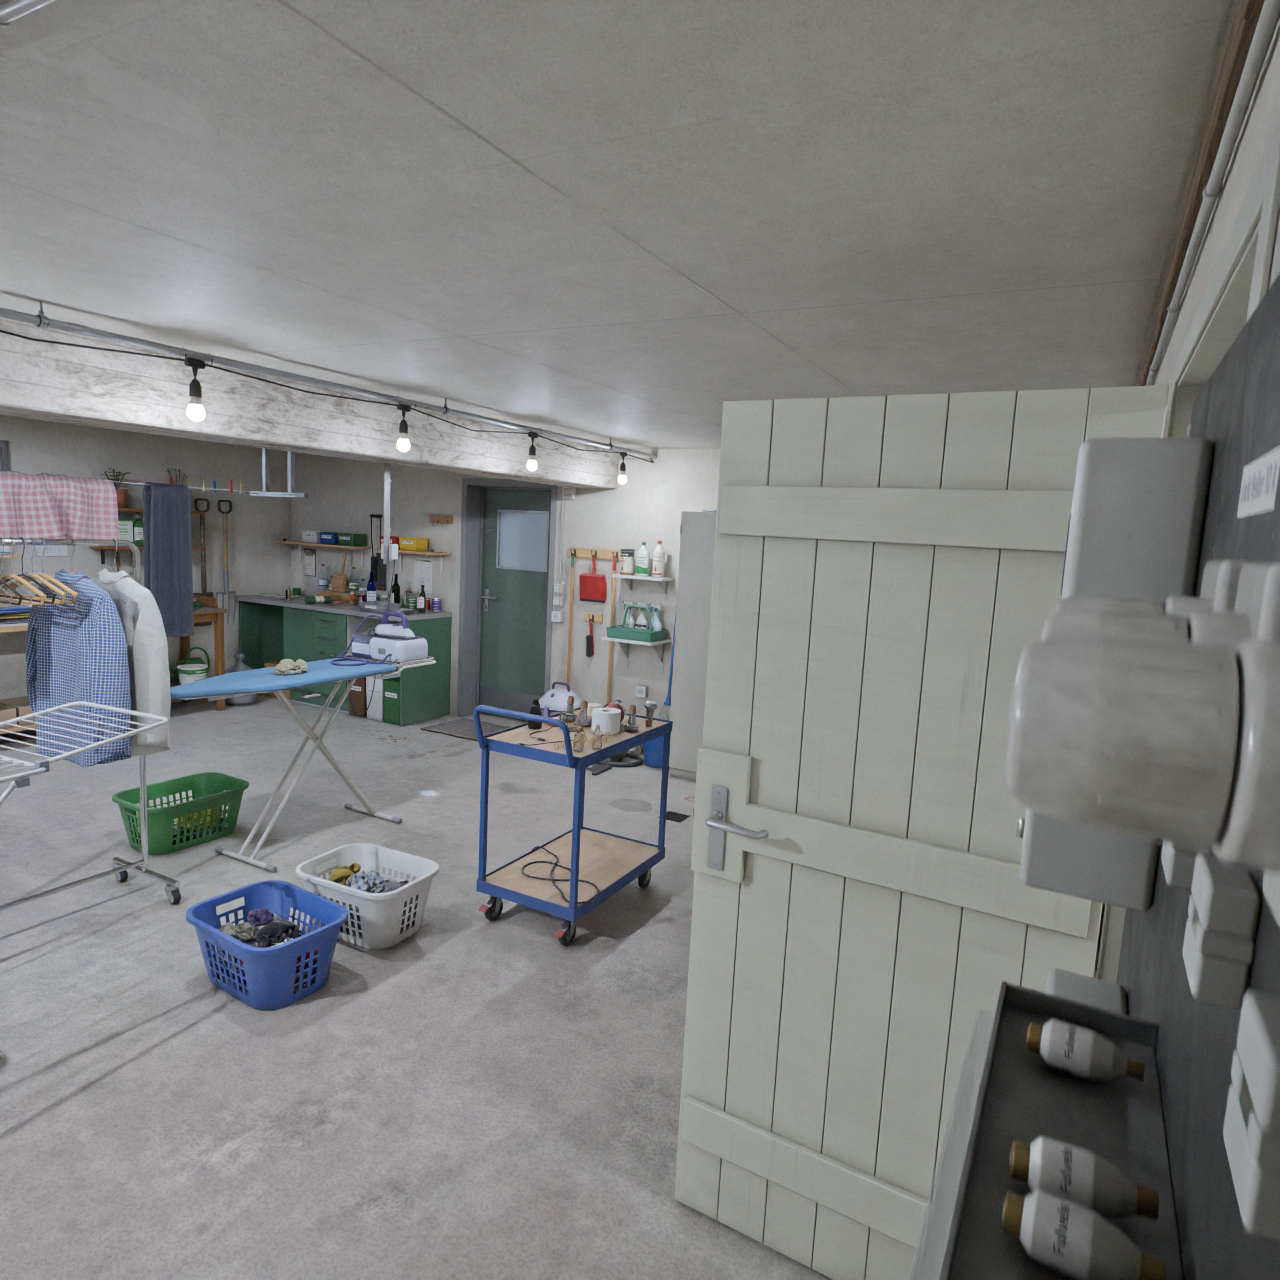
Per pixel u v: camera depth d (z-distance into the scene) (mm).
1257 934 246
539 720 3173
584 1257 1933
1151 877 505
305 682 3950
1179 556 483
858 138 1238
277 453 7800
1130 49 986
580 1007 2937
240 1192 2066
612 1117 2397
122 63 1135
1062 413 1511
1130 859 509
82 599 3163
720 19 969
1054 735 172
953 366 2775
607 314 2334
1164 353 2005
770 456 1808
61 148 1420
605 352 2840
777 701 1842
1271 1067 163
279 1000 2823
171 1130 2259
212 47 1084
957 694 1646
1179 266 1546
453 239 1777
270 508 7796
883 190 1416
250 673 4054
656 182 1432
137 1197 2035
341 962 3151
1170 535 484
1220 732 158
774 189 1435
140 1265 1854
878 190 1417
